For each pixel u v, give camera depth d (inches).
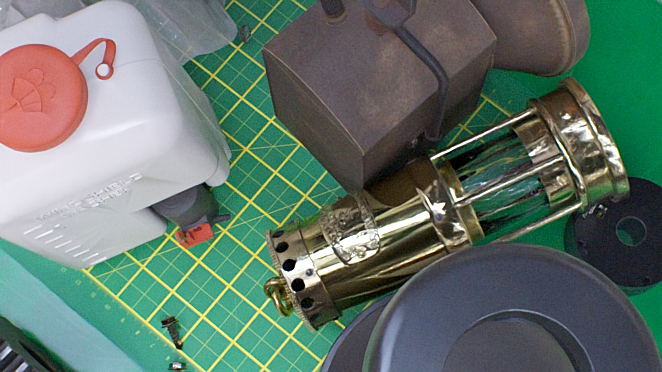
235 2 29.22
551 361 19.16
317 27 23.57
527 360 18.87
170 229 27.58
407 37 22.00
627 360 15.63
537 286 15.90
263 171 27.94
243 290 27.12
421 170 24.68
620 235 27.42
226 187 27.84
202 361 26.67
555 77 28.59
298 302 24.58
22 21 22.02
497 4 23.82
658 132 28.13
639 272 25.84
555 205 24.89
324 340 26.75
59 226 22.88
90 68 21.31
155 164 21.81
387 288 25.05
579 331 15.73
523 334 19.29
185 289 27.16
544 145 24.36
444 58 23.43
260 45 28.87
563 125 24.11
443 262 16.10
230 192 27.81
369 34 23.27
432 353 15.65
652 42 28.80
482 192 24.16
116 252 26.43
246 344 26.76
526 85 28.54
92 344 26.95
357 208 24.73
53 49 20.92
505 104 28.29
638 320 15.82
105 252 26.06
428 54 21.90
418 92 23.34
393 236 24.38
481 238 25.17
